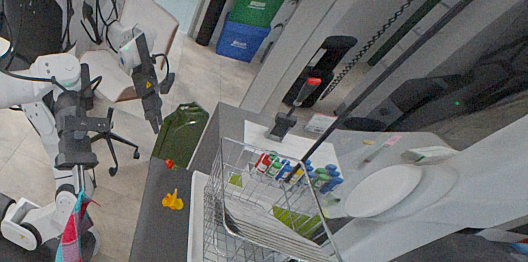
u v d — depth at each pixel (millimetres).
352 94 3842
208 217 575
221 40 4688
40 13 866
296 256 382
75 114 774
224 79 4260
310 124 1219
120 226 2140
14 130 2557
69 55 767
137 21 2236
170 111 3383
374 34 4838
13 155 2359
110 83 2165
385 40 4868
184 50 4654
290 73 1883
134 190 2418
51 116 1076
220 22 4912
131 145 2631
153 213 1116
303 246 429
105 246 1997
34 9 867
